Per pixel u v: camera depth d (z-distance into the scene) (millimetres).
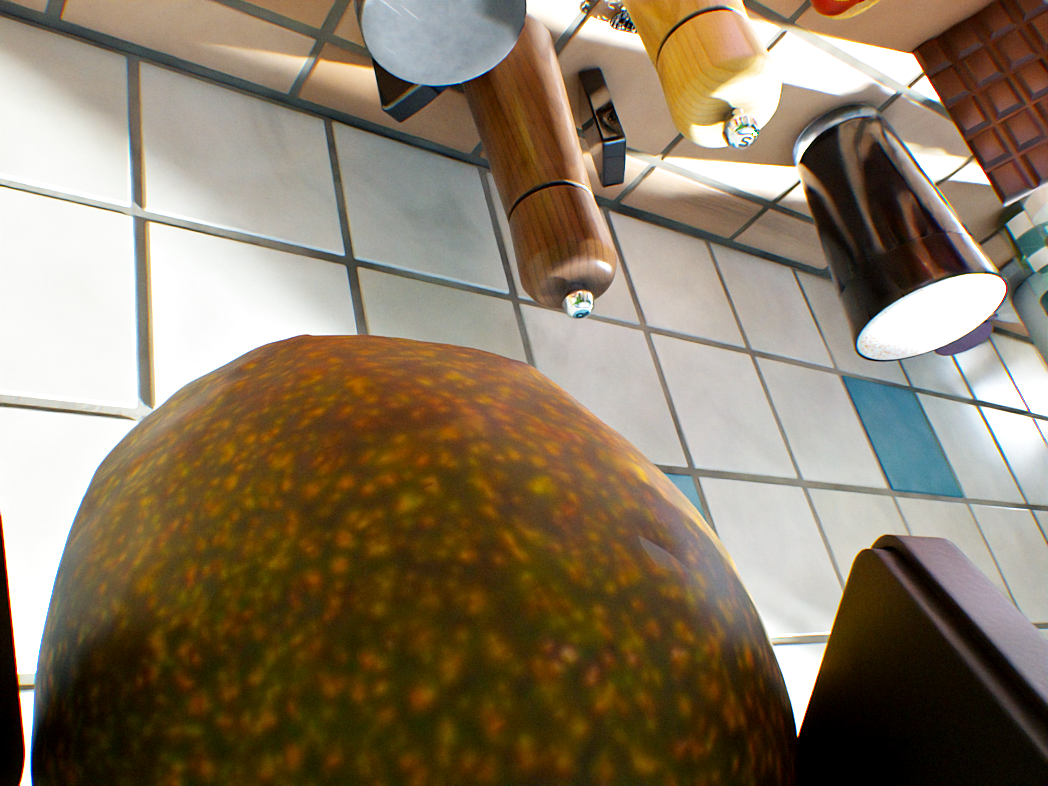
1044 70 500
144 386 353
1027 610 659
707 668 71
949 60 533
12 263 347
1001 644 67
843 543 568
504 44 362
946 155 646
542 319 512
